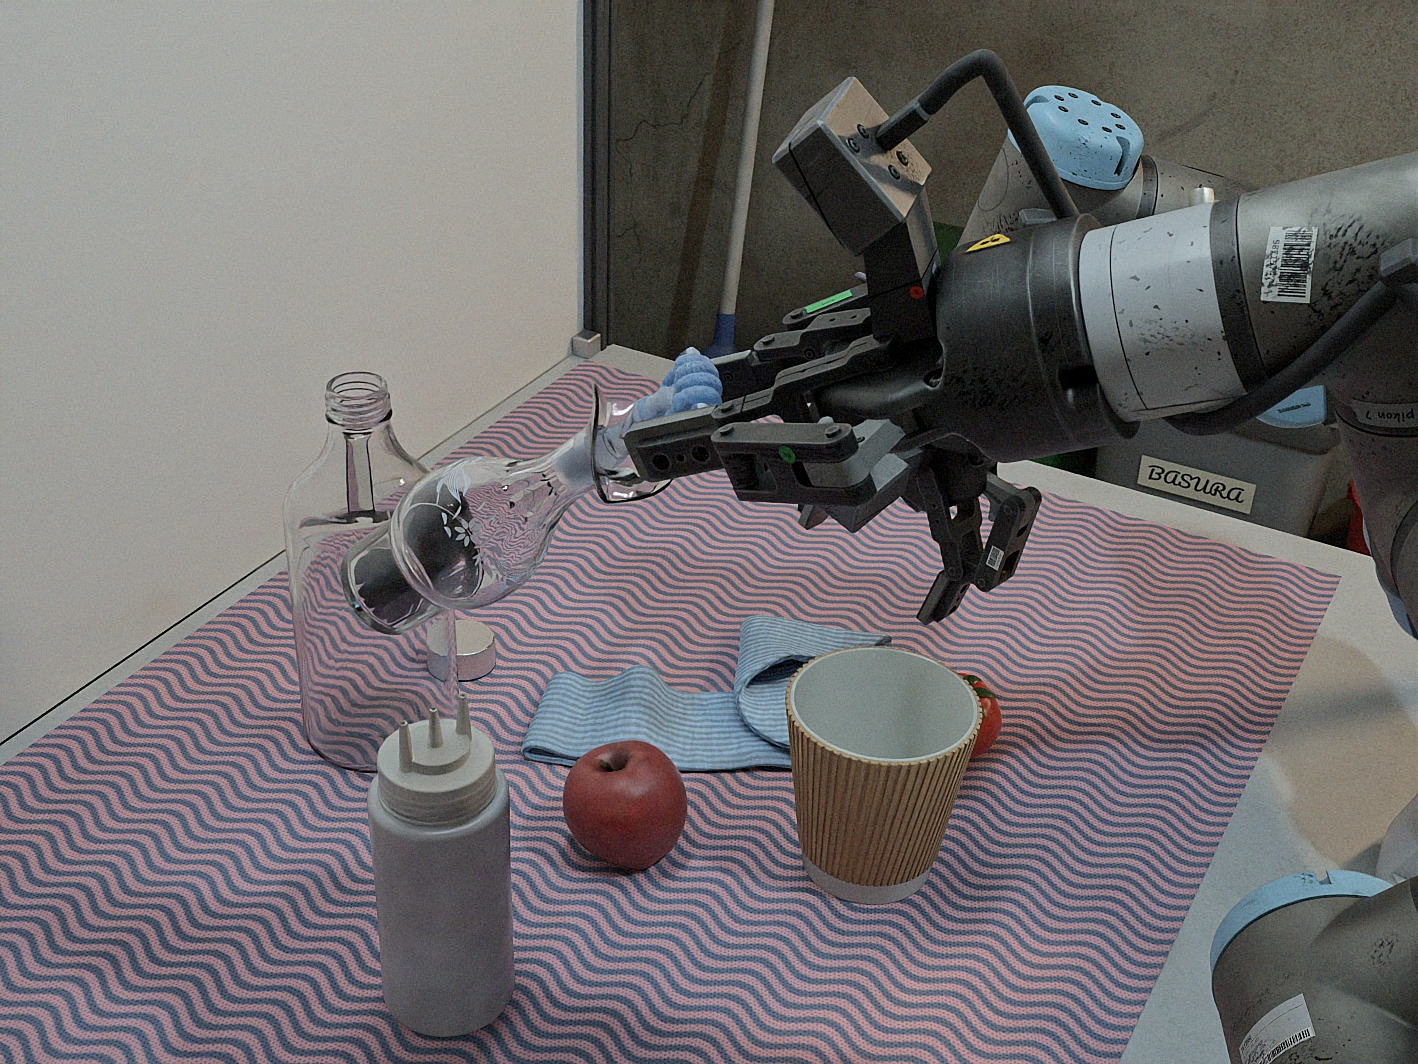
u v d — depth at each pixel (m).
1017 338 0.549
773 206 2.746
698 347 2.938
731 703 1.097
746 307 2.856
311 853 0.977
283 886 0.954
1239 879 0.988
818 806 0.927
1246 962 0.693
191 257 1.074
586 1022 0.880
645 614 1.186
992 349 0.553
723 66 2.676
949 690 0.957
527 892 0.957
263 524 1.211
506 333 1.417
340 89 1.151
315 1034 0.867
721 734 1.072
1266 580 1.251
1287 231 0.518
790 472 0.573
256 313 1.141
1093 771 1.062
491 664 1.122
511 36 1.305
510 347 1.428
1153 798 1.043
